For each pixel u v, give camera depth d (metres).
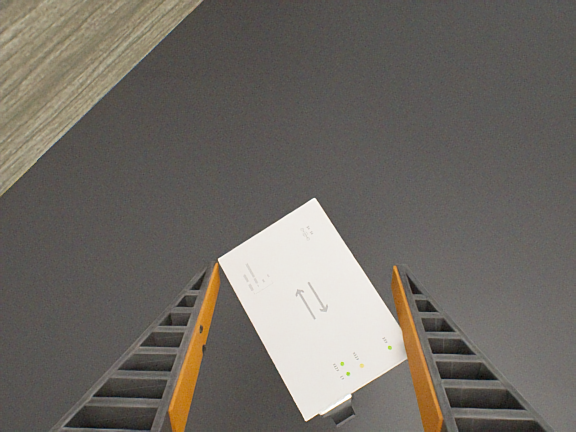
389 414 0.375
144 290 0.458
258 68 0.580
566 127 0.478
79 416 0.127
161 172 0.524
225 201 0.494
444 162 0.479
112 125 0.569
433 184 0.468
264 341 0.179
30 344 0.448
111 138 0.559
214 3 0.652
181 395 0.136
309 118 0.531
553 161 0.462
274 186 0.494
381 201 0.468
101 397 0.130
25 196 0.535
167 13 0.618
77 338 0.444
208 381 0.408
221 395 0.400
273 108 0.546
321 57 0.574
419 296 0.169
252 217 0.480
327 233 0.185
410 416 0.372
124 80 0.604
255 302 0.183
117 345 0.435
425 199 0.462
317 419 0.381
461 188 0.462
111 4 0.543
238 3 0.645
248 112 0.548
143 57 0.620
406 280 0.178
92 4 0.523
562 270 0.410
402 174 0.479
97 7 0.530
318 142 0.513
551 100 0.496
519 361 0.380
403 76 0.541
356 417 0.377
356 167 0.491
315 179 0.491
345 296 0.177
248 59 0.590
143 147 0.545
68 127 0.574
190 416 0.396
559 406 0.361
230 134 0.536
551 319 0.392
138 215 0.501
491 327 0.396
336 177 0.488
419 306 0.169
